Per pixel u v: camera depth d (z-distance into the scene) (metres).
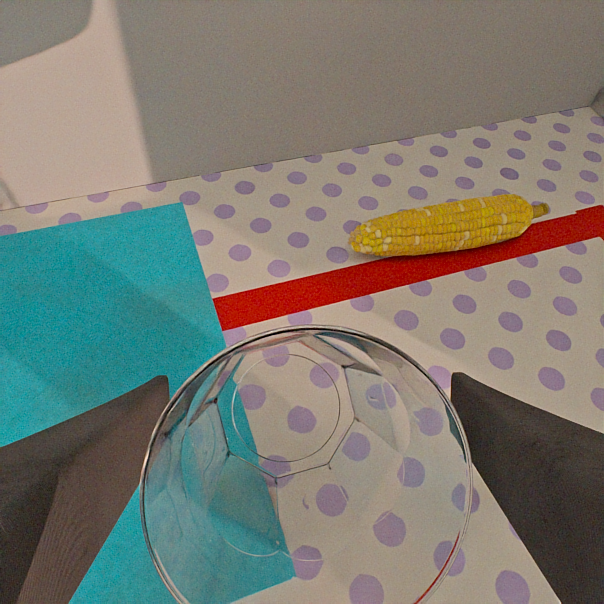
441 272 0.465
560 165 0.574
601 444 0.091
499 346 0.419
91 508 0.095
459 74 0.543
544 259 0.483
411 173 0.552
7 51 0.382
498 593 0.308
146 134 0.474
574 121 0.631
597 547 0.073
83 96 0.427
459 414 0.139
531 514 0.095
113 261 0.449
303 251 0.473
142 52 0.415
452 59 0.525
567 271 0.475
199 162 0.519
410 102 0.550
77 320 0.409
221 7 0.409
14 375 0.376
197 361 0.391
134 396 0.127
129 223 0.478
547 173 0.564
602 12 0.543
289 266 0.461
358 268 0.463
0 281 0.429
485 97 0.582
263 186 0.526
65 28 0.383
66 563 0.085
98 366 0.384
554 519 0.086
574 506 0.079
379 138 0.576
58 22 0.378
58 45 0.390
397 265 0.468
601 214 0.526
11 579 0.070
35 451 0.092
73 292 0.425
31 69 0.397
